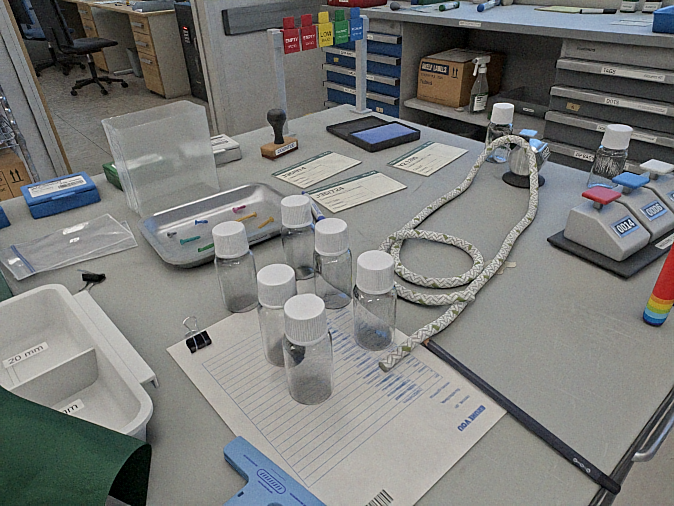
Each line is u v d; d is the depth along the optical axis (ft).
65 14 20.836
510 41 8.107
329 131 2.891
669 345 1.324
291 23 2.578
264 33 10.289
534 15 6.648
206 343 1.372
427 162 2.440
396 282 1.557
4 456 0.468
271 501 0.957
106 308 1.545
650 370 1.252
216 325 1.450
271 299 1.174
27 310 1.381
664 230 1.715
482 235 1.841
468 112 7.578
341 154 2.595
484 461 1.050
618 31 5.360
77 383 1.228
